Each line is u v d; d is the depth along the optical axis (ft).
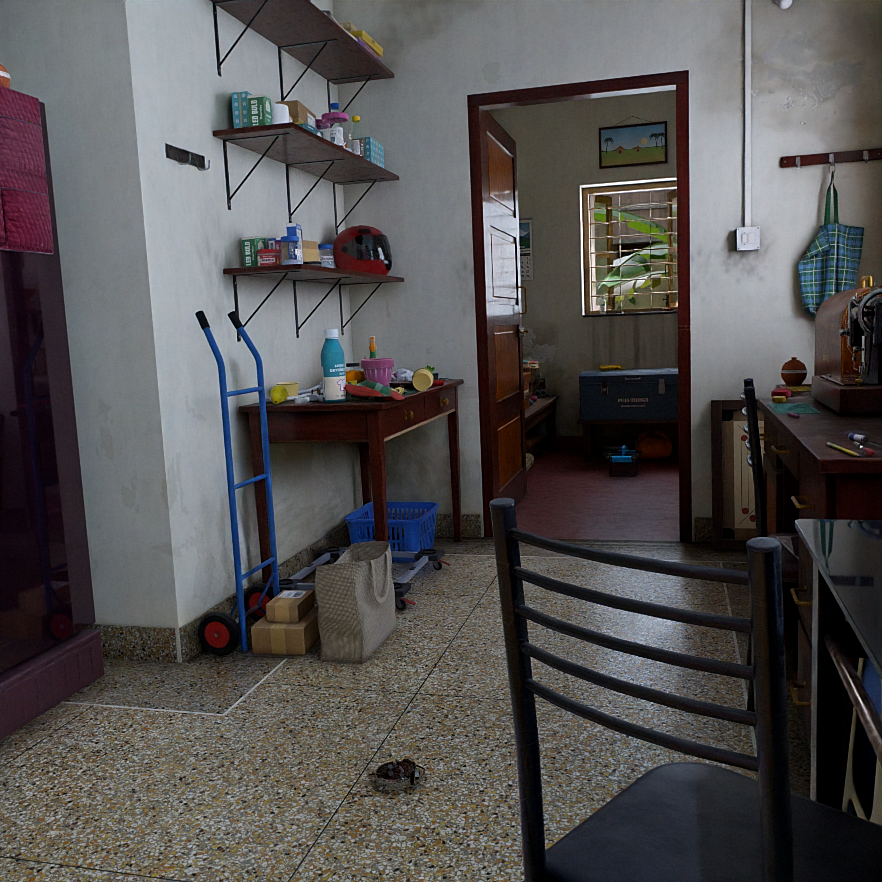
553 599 10.745
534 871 3.177
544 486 18.079
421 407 11.652
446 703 7.927
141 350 8.822
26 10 8.630
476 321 13.570
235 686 8.517
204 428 9.694
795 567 6.955
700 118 12.359
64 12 8.529
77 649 8.541
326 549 12.559
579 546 2.678
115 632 9.320
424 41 13.189
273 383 11.369
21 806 6.486
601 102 21.522
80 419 9.115
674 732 7.189
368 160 12.742
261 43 11.124
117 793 6.610
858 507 5.383
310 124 11.574
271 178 11.366
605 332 22.250
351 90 13.575
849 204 12.028
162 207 8.932
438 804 6.264
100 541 9.258
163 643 9.185
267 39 11.266
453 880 5.401
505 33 12.875
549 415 22.546
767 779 2.395
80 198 8.763
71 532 8.509
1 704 7.568
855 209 12.017
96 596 9.366
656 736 2.613
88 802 6.500
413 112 13.377
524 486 16.981
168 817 6.249
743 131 12.241
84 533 8.696
